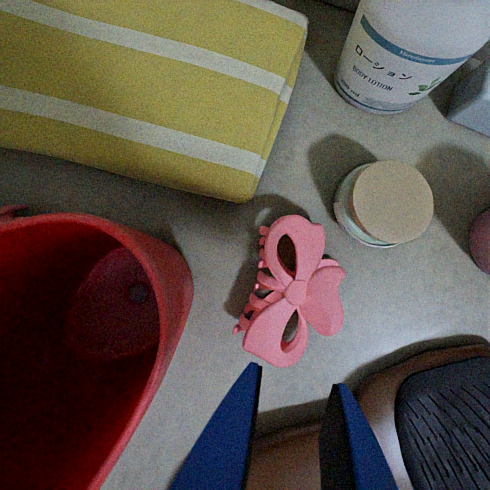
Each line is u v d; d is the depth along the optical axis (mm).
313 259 197
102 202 218
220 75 205
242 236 224
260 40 220
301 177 242
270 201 233
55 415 167
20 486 148
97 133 186
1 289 157
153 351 185
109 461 112
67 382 177
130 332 192
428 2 146
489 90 221
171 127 191
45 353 180
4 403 168
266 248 192
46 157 221
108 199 219
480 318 230
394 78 198
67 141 183
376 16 162
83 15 205
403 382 197
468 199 255
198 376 197
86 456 136
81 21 204
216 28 213
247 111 204
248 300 213
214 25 213
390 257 234
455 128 271
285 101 229
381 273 230
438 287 232
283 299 184
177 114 193
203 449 78
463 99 248
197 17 213
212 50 208
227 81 205
